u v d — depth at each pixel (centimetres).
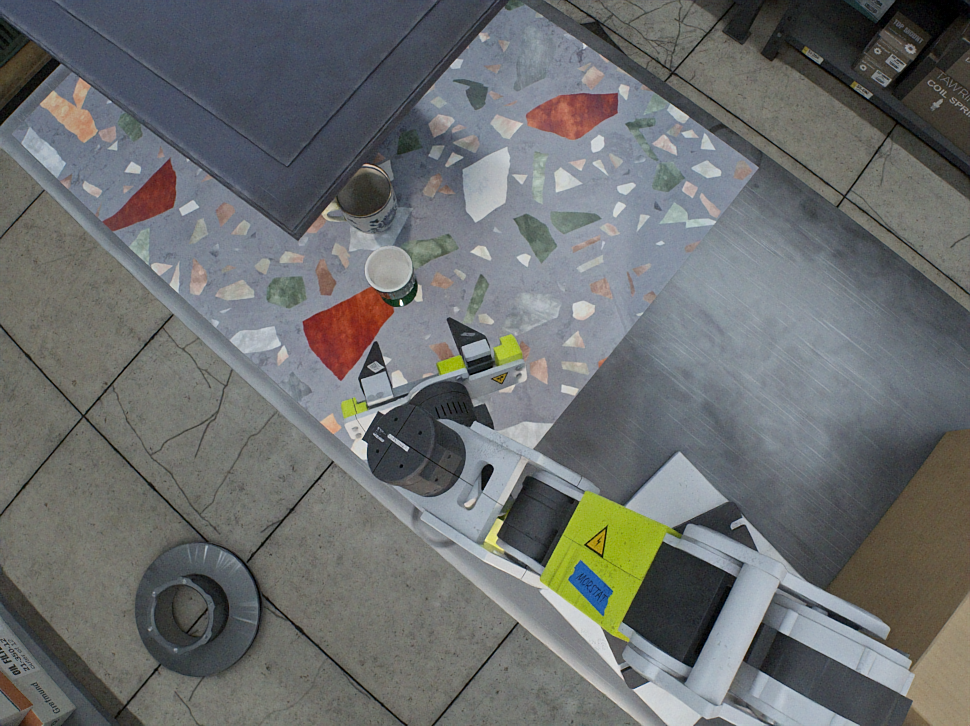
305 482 155.3
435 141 74.1
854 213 167.2
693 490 65.1
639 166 73.1
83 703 134.0
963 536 50.9
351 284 70.8
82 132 75.4
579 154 73.5
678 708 60.8
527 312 69.9
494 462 43.8
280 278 71.1
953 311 69.3
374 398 53.3
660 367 68.6
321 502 154.3
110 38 49.8
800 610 30.1
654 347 69.0
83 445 157.8
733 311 69.7
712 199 72.2
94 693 145.5
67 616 149.2
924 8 166.8
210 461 156.6
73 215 73.3
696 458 66.6
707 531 31.1
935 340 68.7
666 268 70.6
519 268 70.9
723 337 69.1
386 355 69.2
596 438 67.2
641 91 75.1
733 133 74.0
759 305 69.8
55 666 135.6
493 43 76.7
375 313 70.1
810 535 64.8
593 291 70.2
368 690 145.4
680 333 69.3
